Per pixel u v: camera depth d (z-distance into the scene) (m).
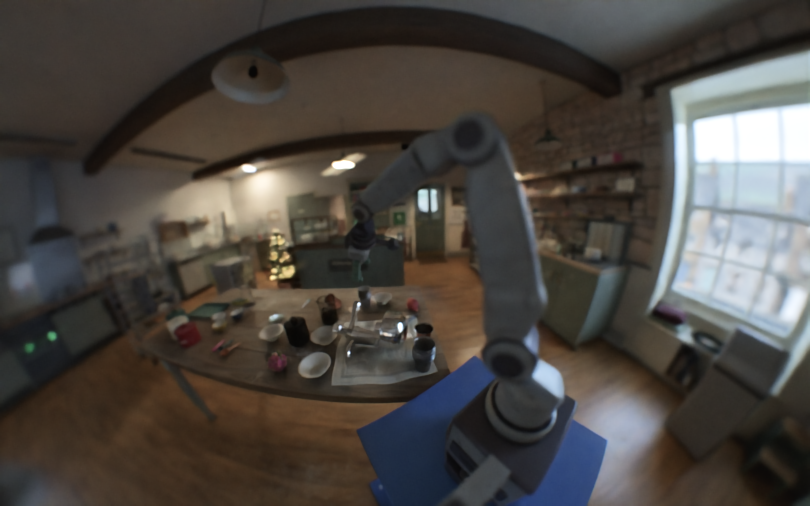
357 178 4.053
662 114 0.495
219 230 3.917
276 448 0.712
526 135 2.385
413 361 0.644
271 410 0.967
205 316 0.873
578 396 0.842
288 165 4.190
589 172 1.432
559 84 1.214
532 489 0.105
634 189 0.902
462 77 1.468
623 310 1.099
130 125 0.697
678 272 0.697
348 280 2.711
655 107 0.543
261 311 1.001
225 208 4.116
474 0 0.589
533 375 0.184
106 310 1.020
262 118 1.886
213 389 1.002
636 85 0.617
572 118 1.470
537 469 0.126
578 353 1.219
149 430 0.451
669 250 0.699
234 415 0.849
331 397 0.494
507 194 0.171
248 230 4.587
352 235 0.404
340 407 1.073
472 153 0.177
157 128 1.124
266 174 4.213
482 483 0.131
